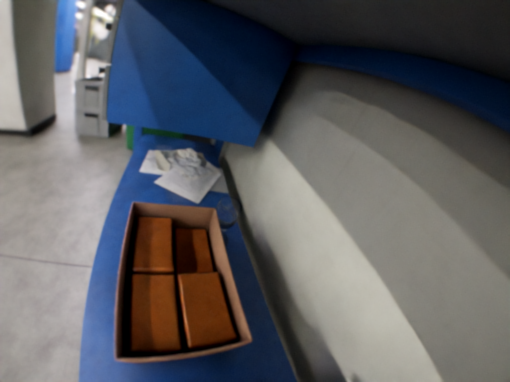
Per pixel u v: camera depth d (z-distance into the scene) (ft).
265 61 1.544
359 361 0.872
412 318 0.681
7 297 0.741
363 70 0.942
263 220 2.288
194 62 1.363
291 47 1.496
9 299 0.745
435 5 0.249
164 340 0.710
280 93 2.170
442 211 0.658
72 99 4.588
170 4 0.931
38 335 0.739
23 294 0.871
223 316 0.952
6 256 0.953
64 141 2.822
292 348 1.494
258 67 1.571
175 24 1.069
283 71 1.664
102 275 1.098
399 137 0.897
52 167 2.196
